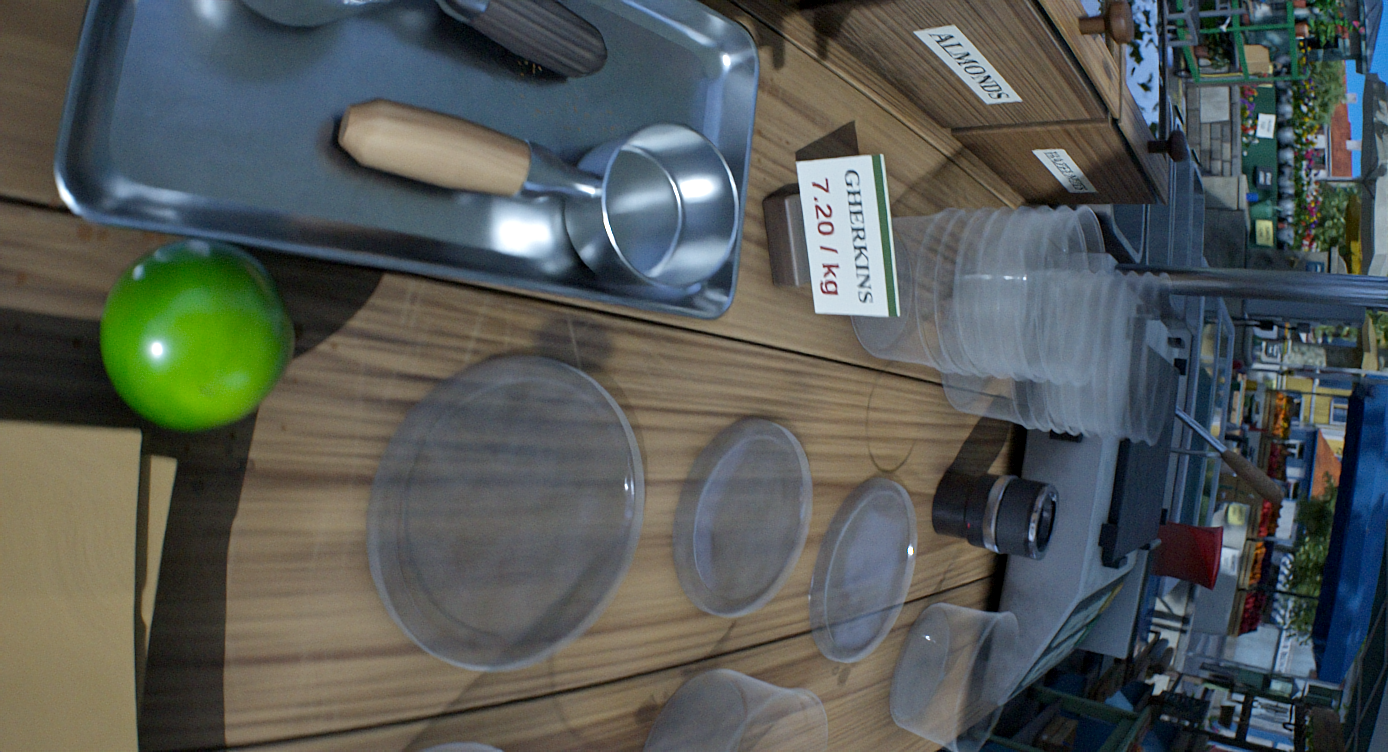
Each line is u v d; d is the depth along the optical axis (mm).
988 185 566
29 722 139
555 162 242
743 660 392
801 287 396
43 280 160
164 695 189
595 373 302
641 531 329
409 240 234
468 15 219
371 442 236
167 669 190
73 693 147
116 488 154
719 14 301
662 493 336
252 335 165
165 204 177
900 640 528
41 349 161
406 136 208
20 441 137
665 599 344
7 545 135
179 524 192
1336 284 492
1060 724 3442
